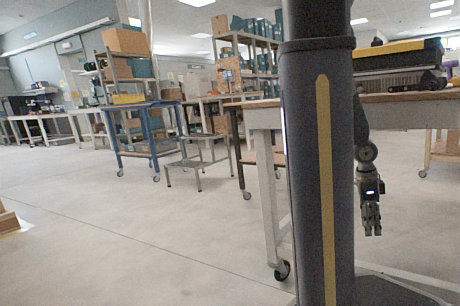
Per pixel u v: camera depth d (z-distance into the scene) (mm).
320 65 368
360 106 685
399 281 793
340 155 405
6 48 7399
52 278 1350
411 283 841
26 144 7138
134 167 3573
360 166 728
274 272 1154
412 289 751
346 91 384
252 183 2545
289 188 457
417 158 2940
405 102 698
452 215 1644
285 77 387
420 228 1527
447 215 1649
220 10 6489
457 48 11323
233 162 3414
